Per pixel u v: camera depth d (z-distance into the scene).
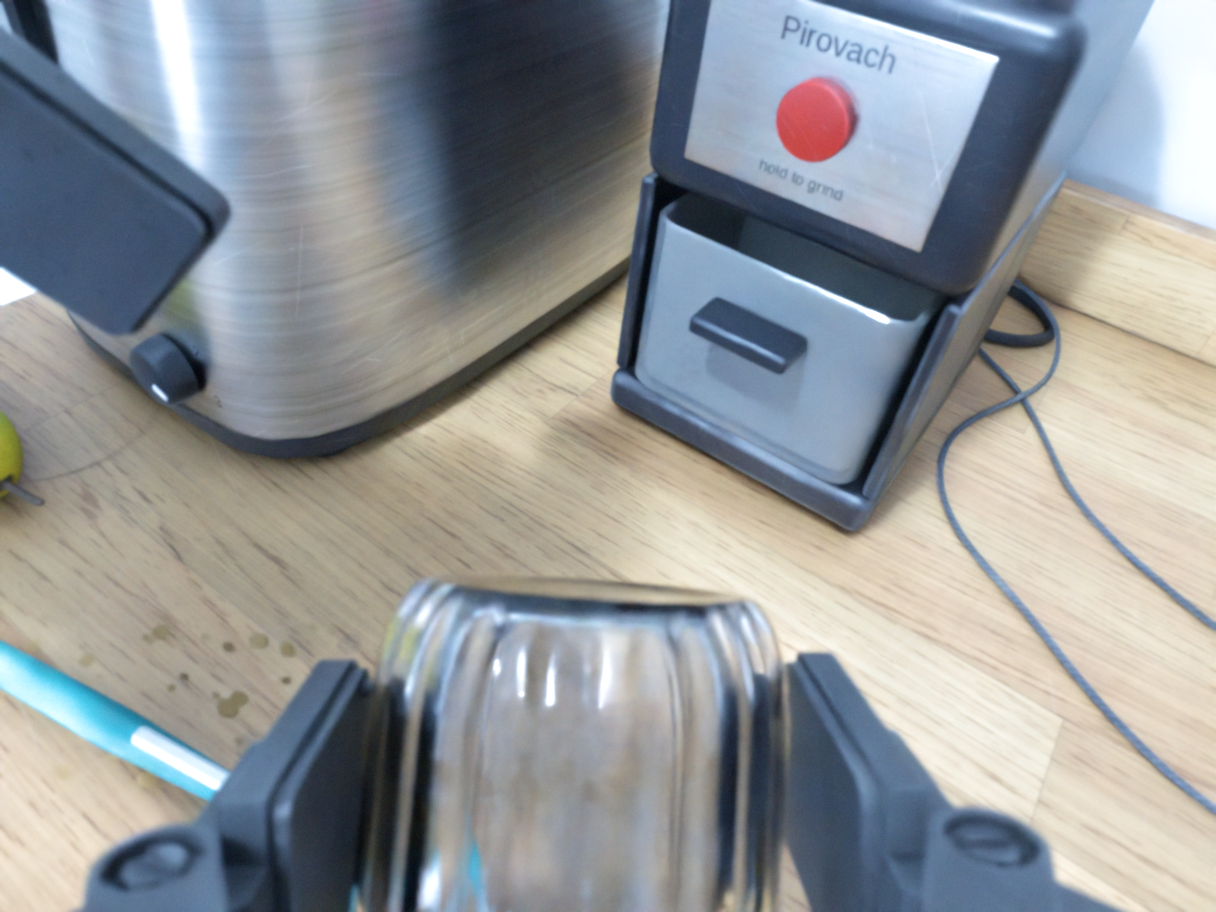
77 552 0.276
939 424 0.373
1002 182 0.218
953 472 0.351
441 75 0.258
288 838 0.094
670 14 0.249
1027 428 0.378
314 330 0.275
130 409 0.326
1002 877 0.083
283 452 0.304
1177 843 0.244
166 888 0.082
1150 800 0.253
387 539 0.294
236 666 0.253
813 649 0.279
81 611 0.261
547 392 0.360
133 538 0.283
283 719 0.110
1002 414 0.383
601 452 0.337
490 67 0.274
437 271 0.299
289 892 0.095
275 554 0.284
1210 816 0.251
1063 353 0.425
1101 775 0.257
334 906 0.111
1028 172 0.219
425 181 0.274
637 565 0.297
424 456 0.325
